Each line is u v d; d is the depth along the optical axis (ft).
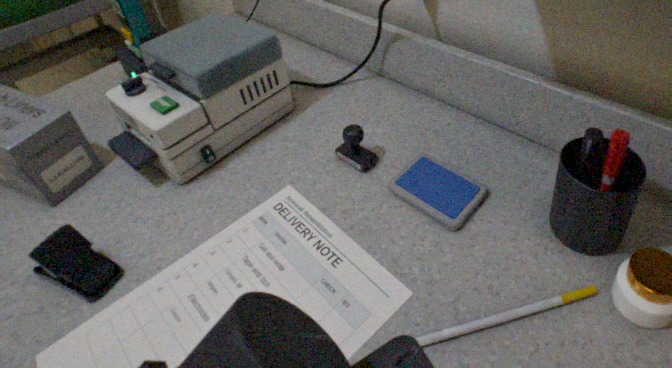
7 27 3.288
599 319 1.353
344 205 1.769
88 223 1.744
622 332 1.314
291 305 0.656
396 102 2.307
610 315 1.361
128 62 2.464
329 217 1.725
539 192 1.777
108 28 5.734
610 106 1.690
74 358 1.320
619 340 1.295
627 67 1.713
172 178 1.902
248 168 1.967
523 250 1.568
